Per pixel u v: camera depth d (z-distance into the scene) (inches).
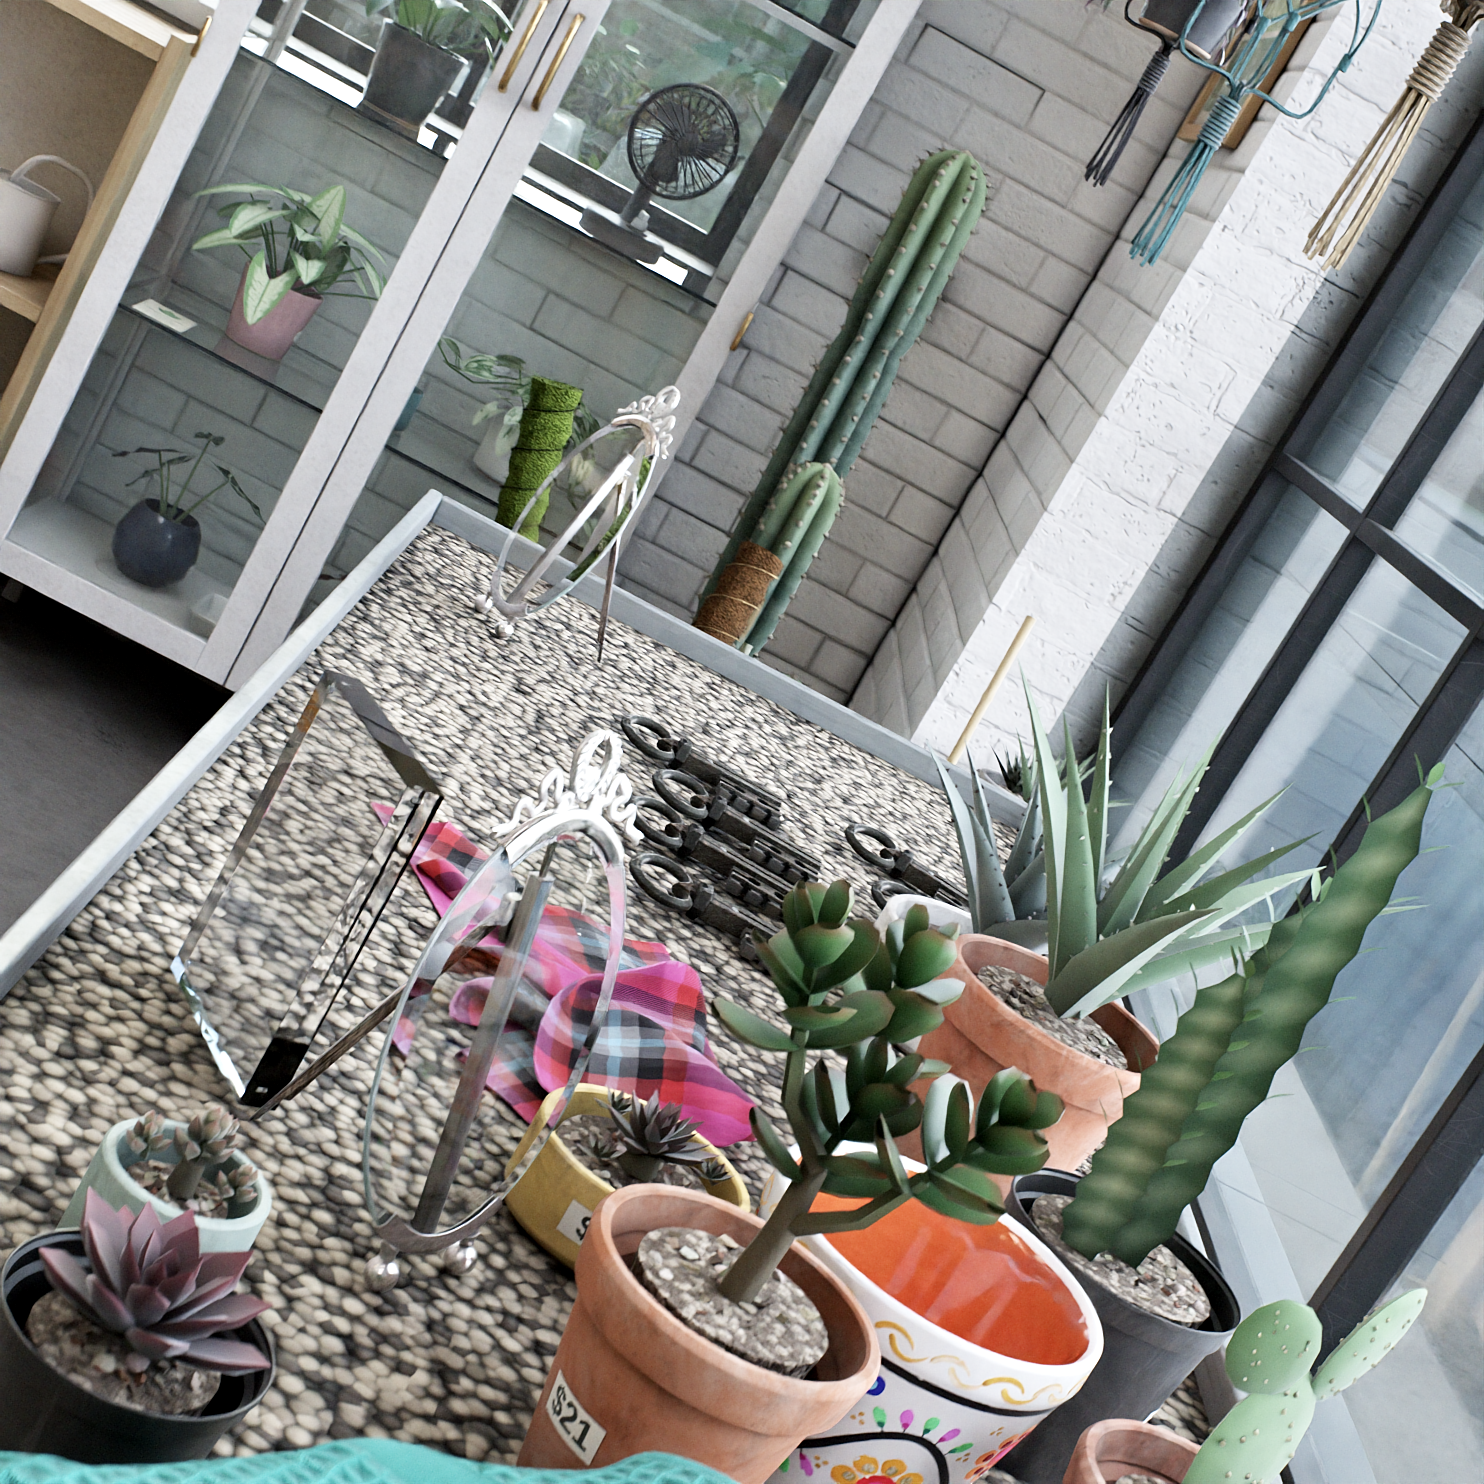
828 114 124.28
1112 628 120.01
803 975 30.12
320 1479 23.89
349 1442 24.91
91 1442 25.48
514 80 124.23
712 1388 30.07
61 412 129.24
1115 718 119.94
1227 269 115.37
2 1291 25.88
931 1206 30.70
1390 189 114.23
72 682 140.35
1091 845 47.29
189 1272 26.58
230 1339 27.83
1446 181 112.58
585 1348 31.27
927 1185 30.67
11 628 143.19
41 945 38.53
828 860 66.23
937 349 144.20
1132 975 47.28
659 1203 33.35
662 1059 45.07
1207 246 115.11
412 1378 33.55
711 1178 40.07
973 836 57.97
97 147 141.48
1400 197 114.31
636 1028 45.83
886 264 118.92
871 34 123.21
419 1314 35.12
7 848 117.01
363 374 128.32
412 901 48.89
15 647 140.81
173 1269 26.61
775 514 116.05
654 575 148.02
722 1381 30.01
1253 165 114.10
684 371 127.85
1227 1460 32.84
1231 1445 32.75
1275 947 40.33
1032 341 143.77
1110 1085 45.98
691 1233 33.05
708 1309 31.25
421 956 33.19
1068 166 141.14
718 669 79.22
